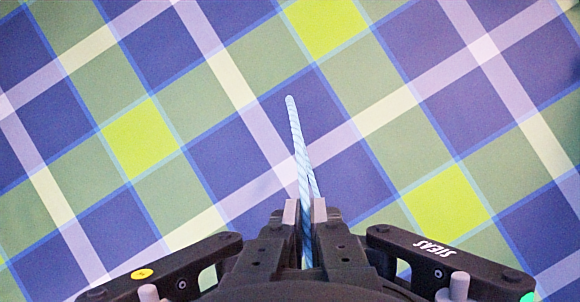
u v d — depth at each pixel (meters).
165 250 0.298
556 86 0.278
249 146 0.294
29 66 0.307
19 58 0.308
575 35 0.278
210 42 0.297
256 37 0.294
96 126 0.303
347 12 0.290
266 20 0.294
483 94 0.282
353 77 0.289
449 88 0.284
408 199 0.285
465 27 0.283
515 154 0.280
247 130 0.294
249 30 0.295
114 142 0.301
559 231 0.277
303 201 0.173
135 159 0.300
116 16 0.302
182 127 0.298
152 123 0.299
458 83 0.283
